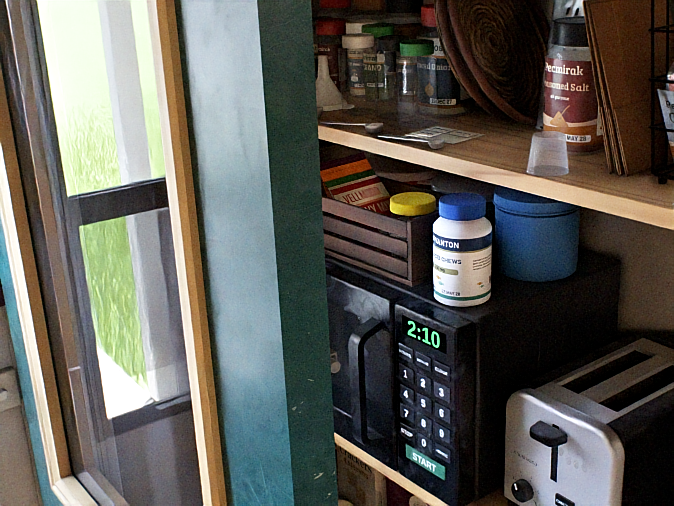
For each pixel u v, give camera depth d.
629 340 1.149
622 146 0.899
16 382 1.561
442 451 1.085
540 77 1.215
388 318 1.107
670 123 0.874
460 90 1.190
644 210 0.827
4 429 1.592
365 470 1.621
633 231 1.201
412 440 1.128
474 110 1.231
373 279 1.165
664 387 1.034
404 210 1.150
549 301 1.104
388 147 1.090
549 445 0.978
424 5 1.194
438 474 1.103
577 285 1.132
